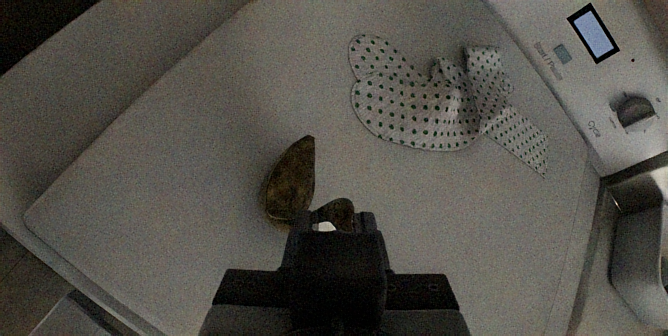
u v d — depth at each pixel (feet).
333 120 1.080
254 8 1.029
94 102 0.835
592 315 1.725
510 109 1.479
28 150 0.741
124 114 0.810
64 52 0.817
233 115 0.937
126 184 0.781
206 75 0.922
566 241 1.582
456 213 1.248
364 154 1.109
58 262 0.730
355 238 0.377
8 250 2.840
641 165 1.937
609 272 1.901
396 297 0.377
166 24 0.961
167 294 0.775
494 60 1.509
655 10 1.859
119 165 0.781
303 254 0.347
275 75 1.019
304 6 1.117
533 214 1.480
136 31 0.916
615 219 2.059
